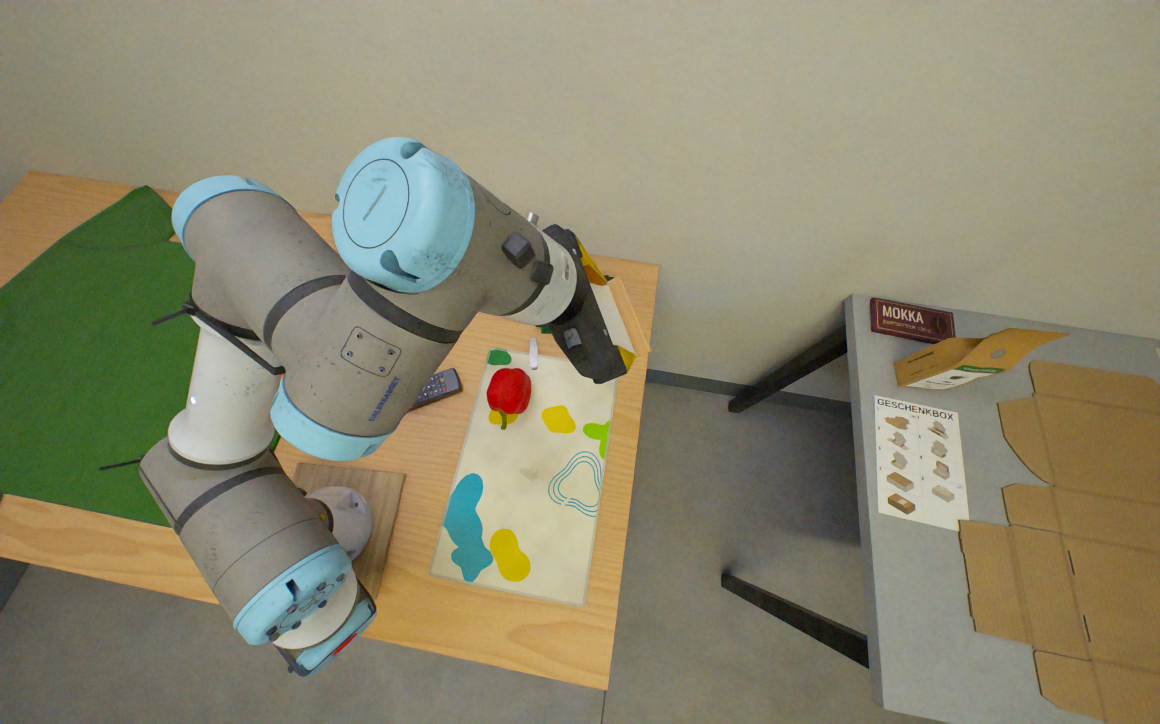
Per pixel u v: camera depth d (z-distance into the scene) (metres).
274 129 0.687
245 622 0.268
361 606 0.476
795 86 0.474
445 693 1.233
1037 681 0.591
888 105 0.475
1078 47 0.394
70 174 0.934
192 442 0.286
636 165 0.621
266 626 0.269
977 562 0.644
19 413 0.732
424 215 0.153
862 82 0.457
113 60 0.613
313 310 0.200
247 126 0.691
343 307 0.187
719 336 1.113
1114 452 0.706
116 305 0.811
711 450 1.494
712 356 1.249
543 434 0.718
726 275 0.844
